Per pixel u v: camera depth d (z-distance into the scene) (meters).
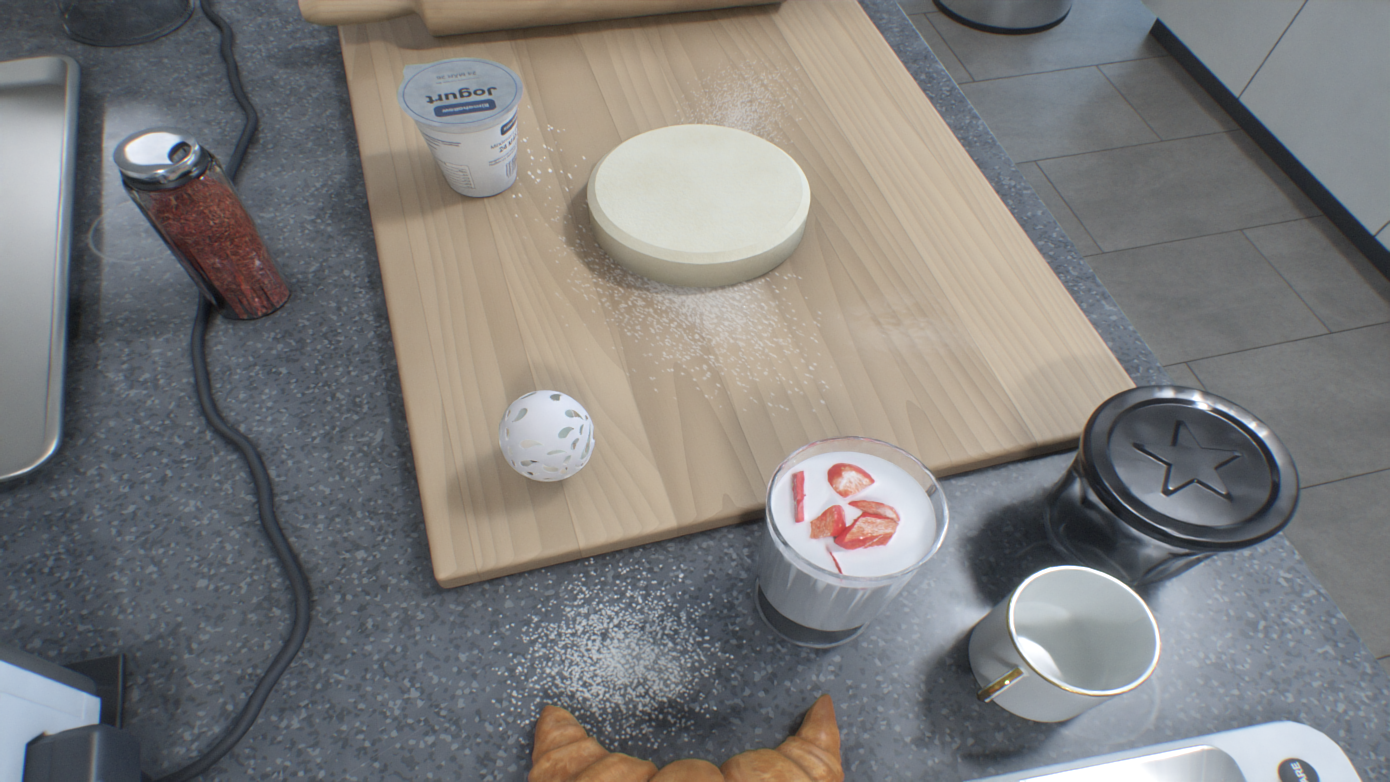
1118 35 2.242
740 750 0.413
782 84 0.659
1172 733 0.422
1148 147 2.007
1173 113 2.076
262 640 0.436
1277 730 0.411
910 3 2.296
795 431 0.490
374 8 0.646
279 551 0.455
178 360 0.527
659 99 0.645
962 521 0.482
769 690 0.429
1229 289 1.774
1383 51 1.621
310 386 0.519
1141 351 0.550
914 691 0.430
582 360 0.513
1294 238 1.858
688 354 0.518
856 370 0.515
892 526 0.356
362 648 0.435
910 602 0.455
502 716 0.419
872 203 0.591
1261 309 1.747
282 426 0.504
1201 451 0.414
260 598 0.447
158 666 0.427
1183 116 2.071
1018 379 0.514
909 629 0.447
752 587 0.458
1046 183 1.931
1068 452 0.508
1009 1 2.150
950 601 0.456
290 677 0.426
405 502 0.479
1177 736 0.422
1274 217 1.892
